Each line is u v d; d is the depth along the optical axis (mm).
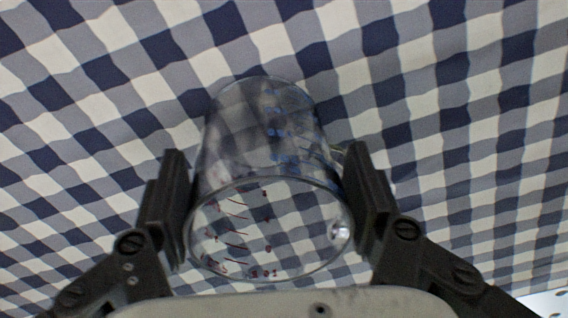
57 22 162
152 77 183
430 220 275
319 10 167
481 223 282
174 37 171
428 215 271
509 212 275
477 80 198
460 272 115
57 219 245
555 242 306
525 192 261
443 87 199
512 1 171
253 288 320
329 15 169
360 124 211
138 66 179
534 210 276
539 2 172
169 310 95
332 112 204
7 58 171
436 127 217
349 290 99
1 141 201
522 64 193
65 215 243
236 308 95
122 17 163
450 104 207
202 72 183
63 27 164
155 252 116
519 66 194
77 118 195
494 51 187
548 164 244
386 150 226
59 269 281
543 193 263
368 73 190
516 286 351
